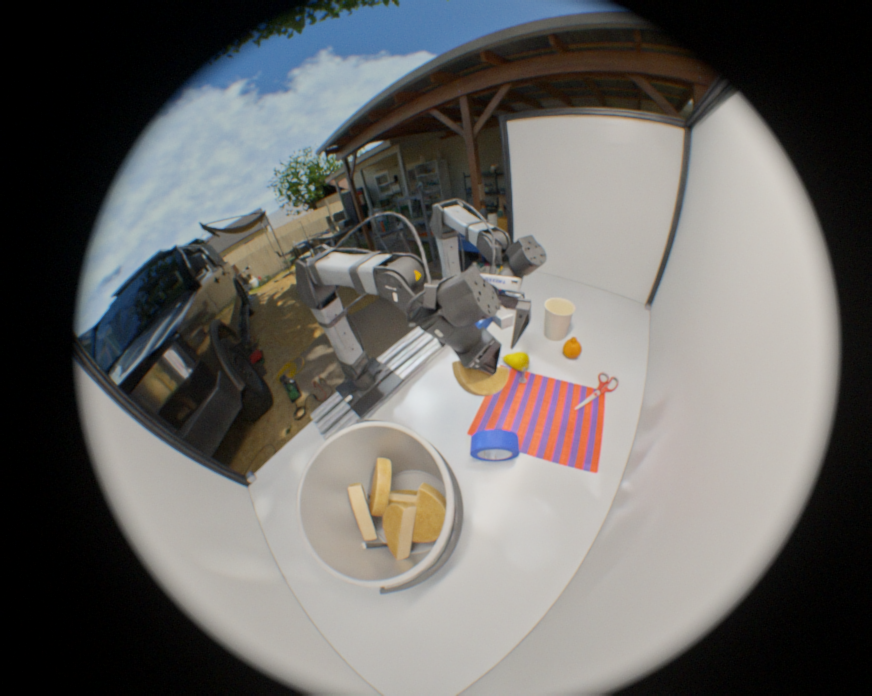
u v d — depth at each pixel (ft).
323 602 0.773
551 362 2.346
